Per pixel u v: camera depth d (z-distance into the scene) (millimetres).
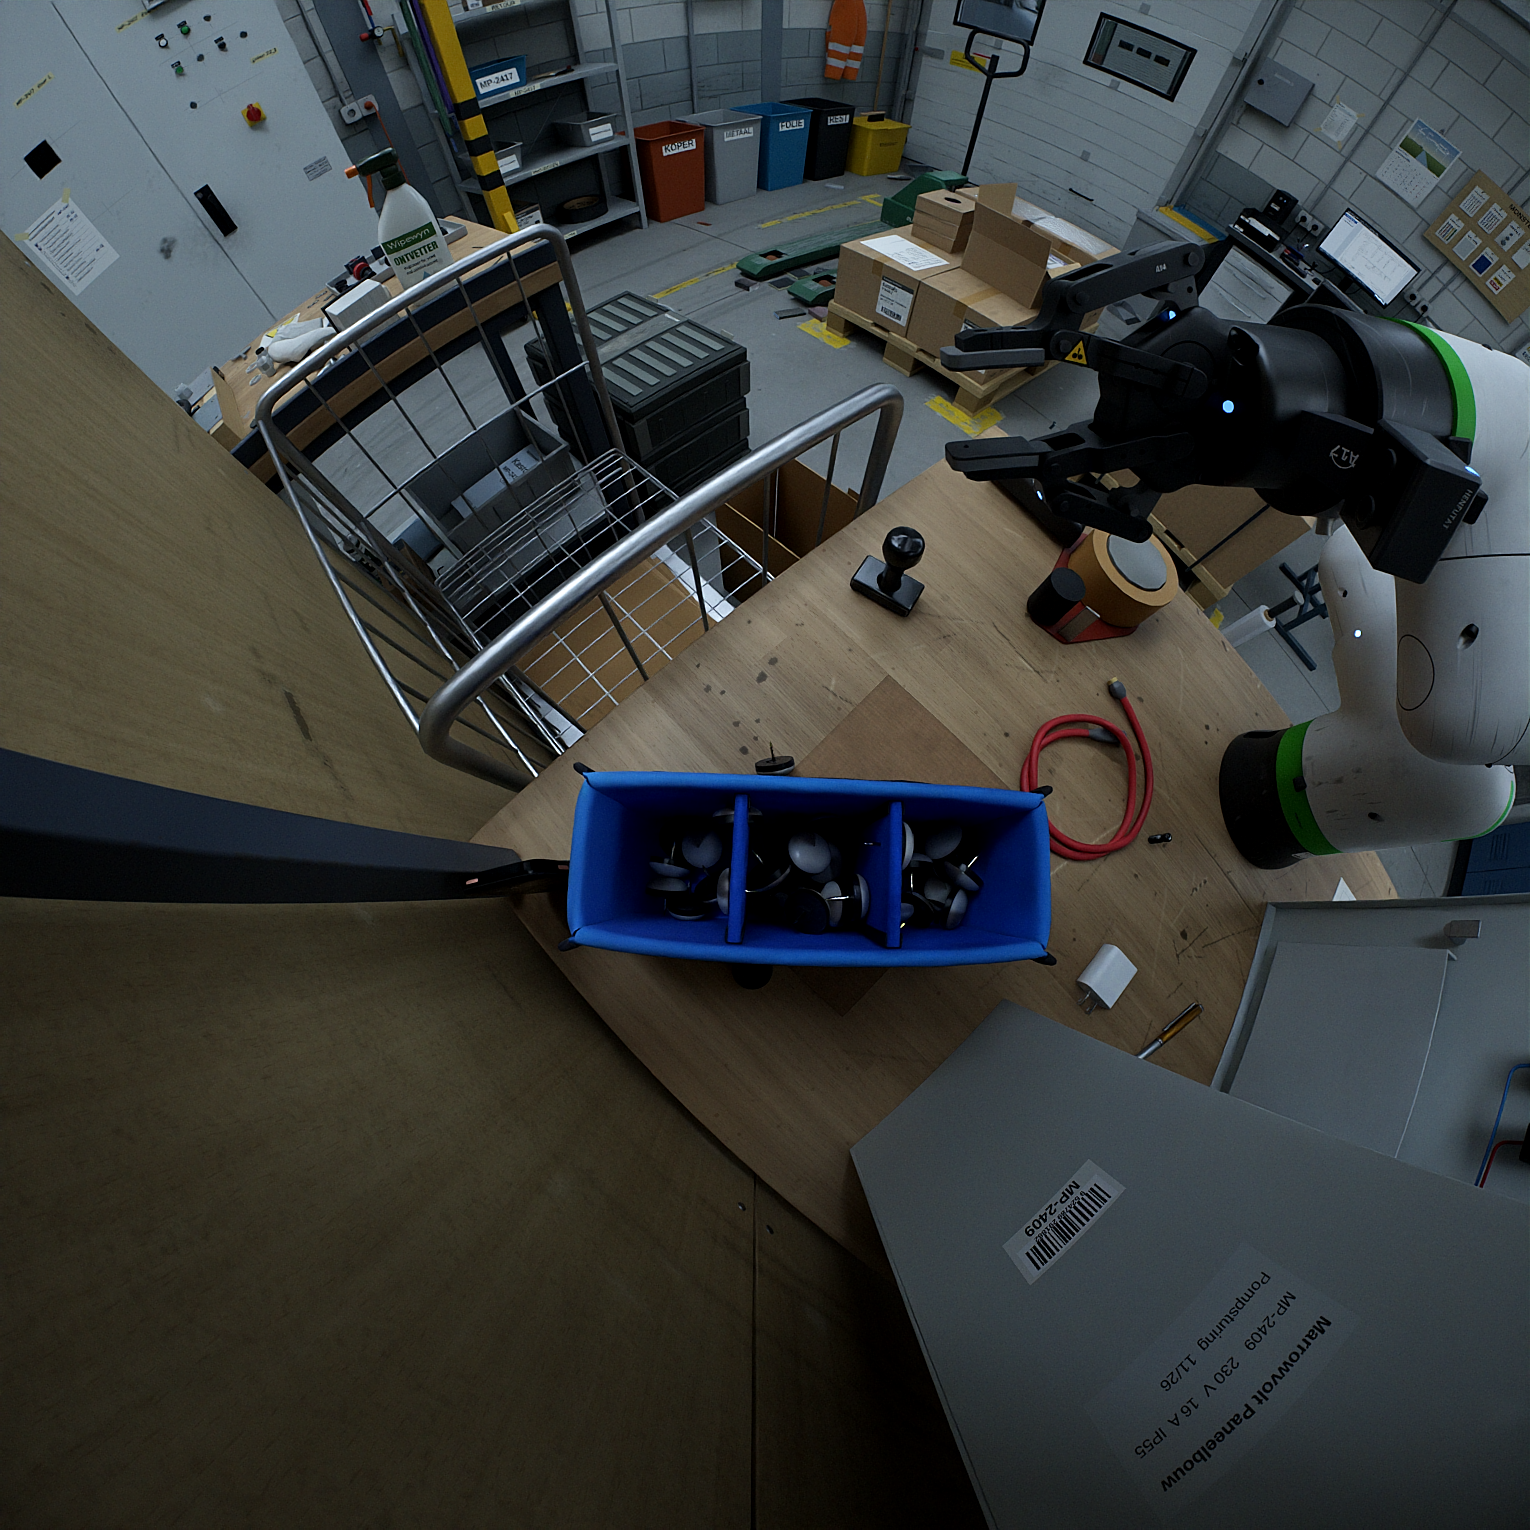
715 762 408
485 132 978
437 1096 190
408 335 539
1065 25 983
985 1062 315
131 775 136
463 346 641
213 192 587
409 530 1232
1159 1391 69
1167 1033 352
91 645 137
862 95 1953
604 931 252
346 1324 76
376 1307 88
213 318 932
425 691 667
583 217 1798
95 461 172
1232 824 392
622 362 1047
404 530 1233
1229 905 384
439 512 1230
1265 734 391
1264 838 365
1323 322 97
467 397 1663
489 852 341
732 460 1422
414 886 246
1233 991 365
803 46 1473
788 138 1841
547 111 1315
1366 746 252
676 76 1425
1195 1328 80
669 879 351
